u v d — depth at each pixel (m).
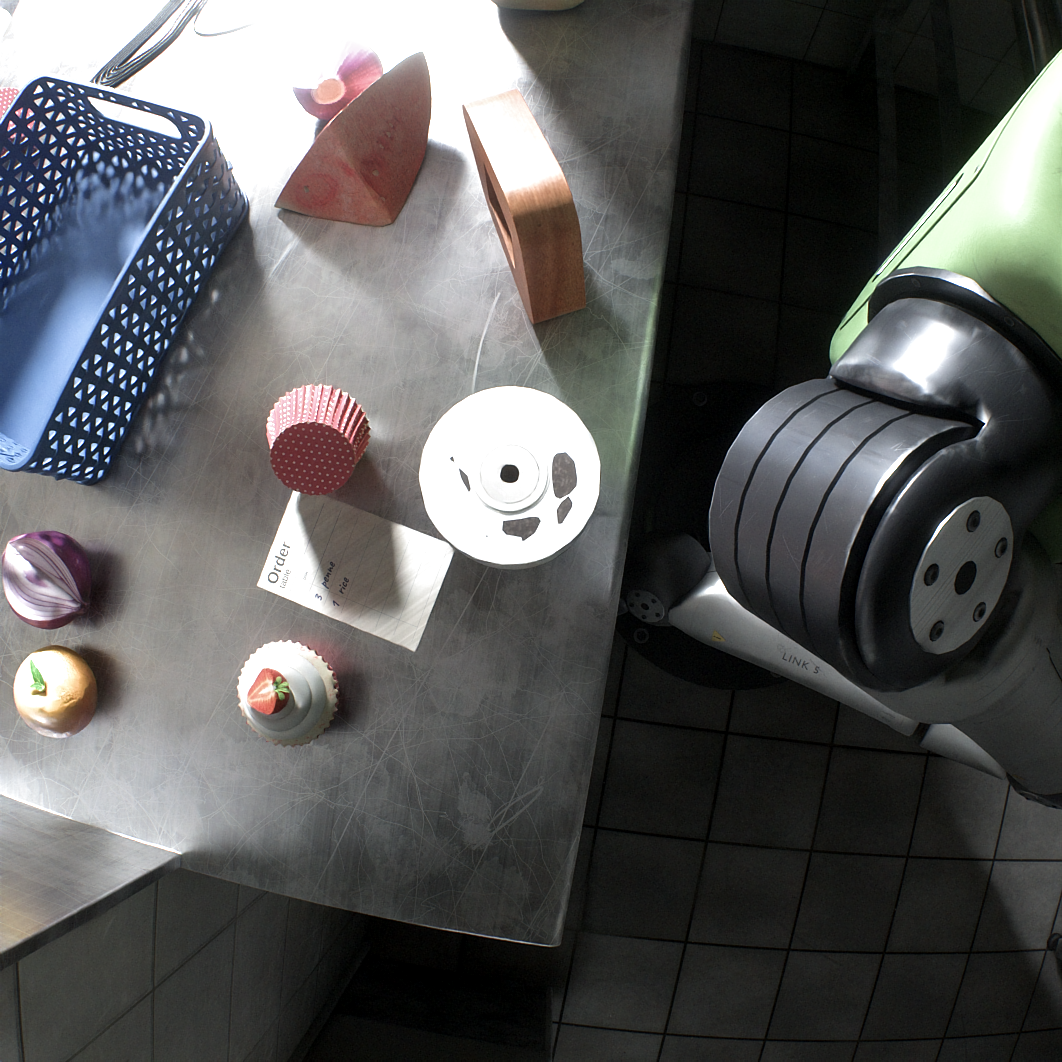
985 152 0.321
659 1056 1.493
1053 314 0.277
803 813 1.538
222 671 0.600
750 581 0.344
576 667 0.597
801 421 0.330
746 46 1.691
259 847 0.587
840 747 1.549
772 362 1.623
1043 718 0.413
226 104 0.647
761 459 0.336
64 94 0.561
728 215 1.655
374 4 0.655
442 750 0.593
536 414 0.572
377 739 0.594
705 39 1.697
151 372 0.617
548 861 0.584
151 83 0.652
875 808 1.536
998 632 0.340
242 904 0.777
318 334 0.624
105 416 0.577
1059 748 0.453
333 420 0.552
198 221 0.572
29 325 0.624
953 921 1.507
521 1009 1.367
